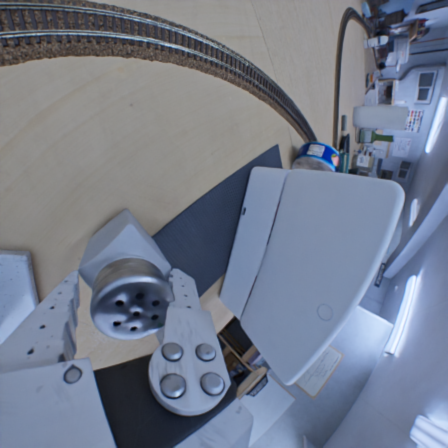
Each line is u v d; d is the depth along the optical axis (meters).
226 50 0.115
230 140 0.172
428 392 0.454
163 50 0.087
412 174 3.064
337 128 0.382
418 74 1.615
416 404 0.472
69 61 0.057
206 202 0.178
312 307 0.120
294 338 0.129
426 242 1.507
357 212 0.095
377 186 0.082
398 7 0.461
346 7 0.246
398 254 2.141
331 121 0.355
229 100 0.151
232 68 0.129
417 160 2.744
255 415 1.451
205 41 0.101
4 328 0.060
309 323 0.119
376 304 2.409
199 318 0.052
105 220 0.116
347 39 0.306
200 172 0.163
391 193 0.074
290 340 0.133
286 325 0.141
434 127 1.708
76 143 0.083
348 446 0.671
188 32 0.088
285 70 0.185
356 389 1.219
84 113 0.078
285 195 0.160
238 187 0.202
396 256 2.219
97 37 0.057
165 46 0.087
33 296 0.076
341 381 1.372
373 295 2.553
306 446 0.889
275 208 0.172
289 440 1.091
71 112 0.072
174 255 0.172
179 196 0.157
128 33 0.067
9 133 0.050
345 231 0.103
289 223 0.153
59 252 0.095
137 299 0.057
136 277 0.056
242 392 1.326
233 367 1.602
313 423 1.146
